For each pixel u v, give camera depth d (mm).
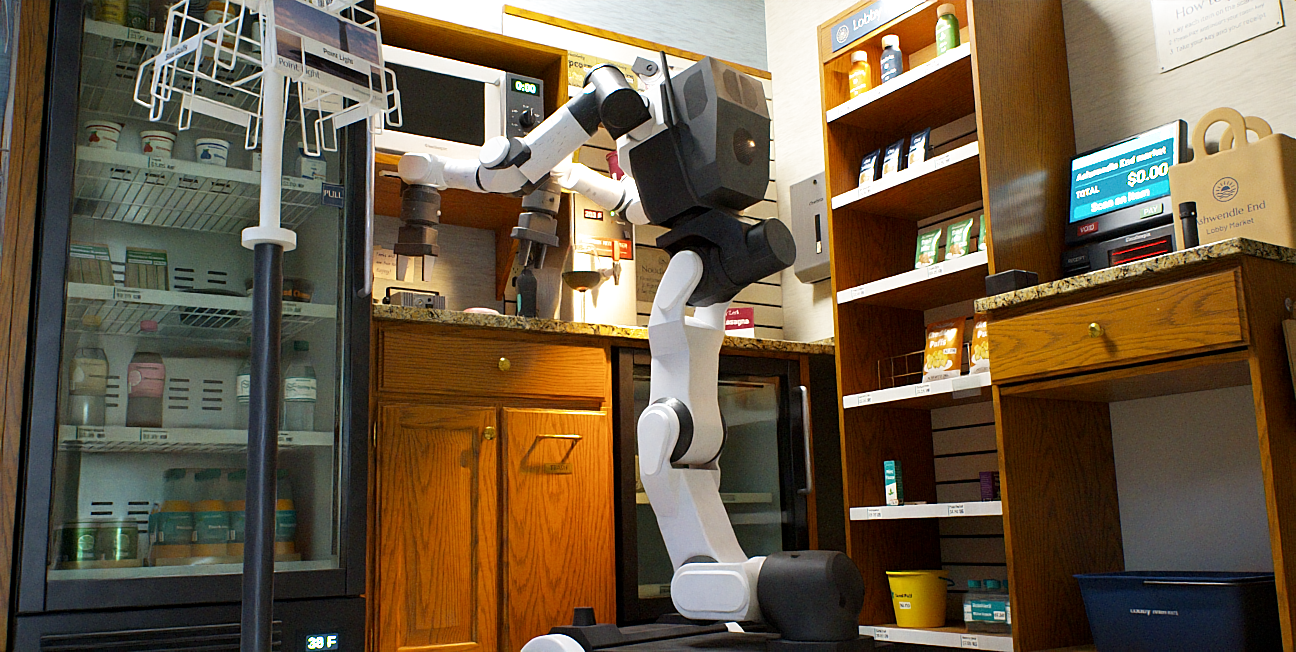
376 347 2436
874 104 3073
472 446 2510
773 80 3984
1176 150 2542
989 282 2558
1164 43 2680
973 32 2729
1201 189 2355
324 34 1250
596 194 2726
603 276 3066
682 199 2394
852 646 2089
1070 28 2920
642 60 2557
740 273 2336
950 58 2790
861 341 3112
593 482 2655
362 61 1267
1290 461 2029
